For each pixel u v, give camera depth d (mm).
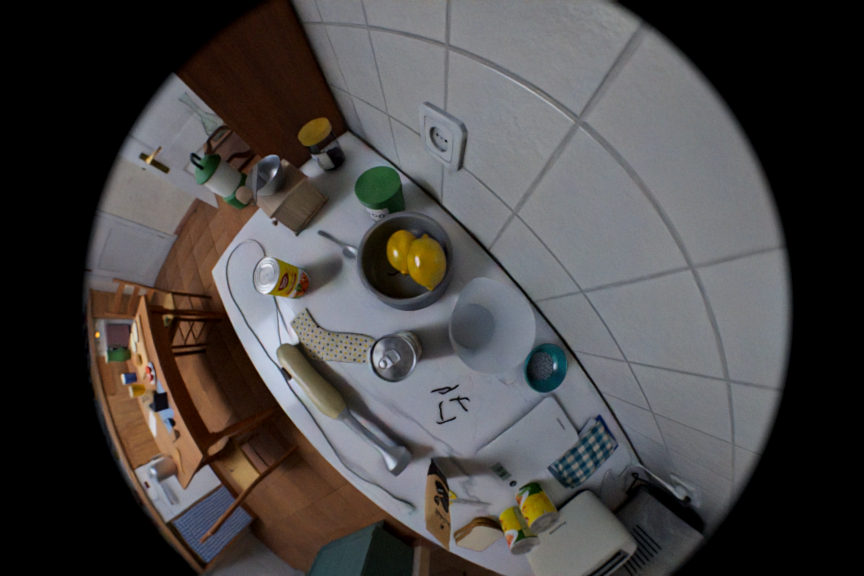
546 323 381
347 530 1155
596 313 234
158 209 925
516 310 383
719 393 88
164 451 461
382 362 272
